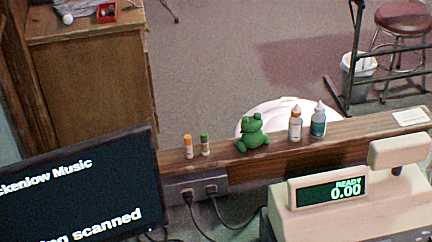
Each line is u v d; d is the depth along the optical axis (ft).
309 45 11.732
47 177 3.278
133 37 7.793
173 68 11.251
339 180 3.407
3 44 6.829
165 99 10.438
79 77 8.031
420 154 3.517
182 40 12.102
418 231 3.423
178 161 4.215
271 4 13.256
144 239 4.153
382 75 10.770
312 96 10.324
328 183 3.400
